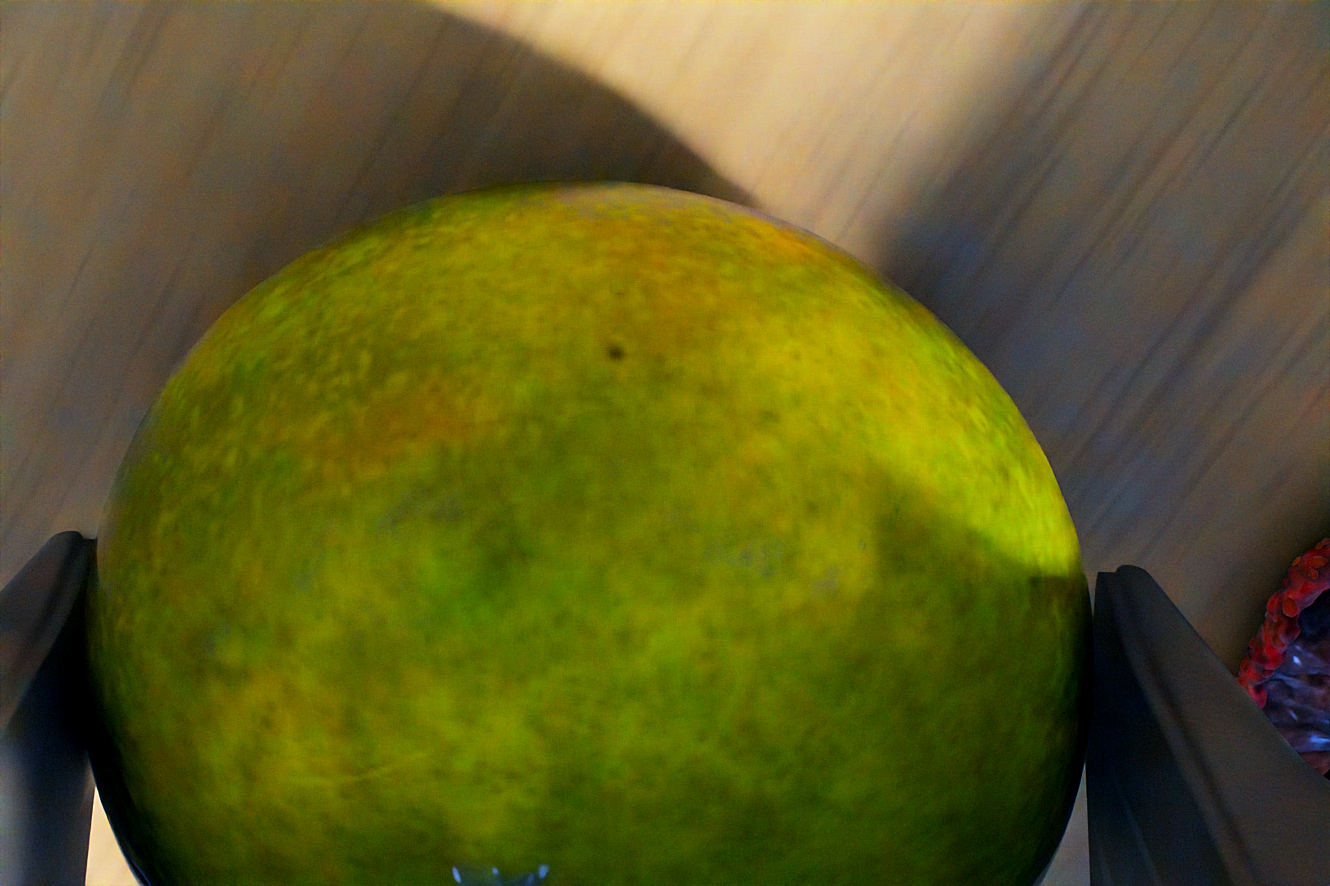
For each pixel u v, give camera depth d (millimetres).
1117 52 207
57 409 226
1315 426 224
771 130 211
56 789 200
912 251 217
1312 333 220
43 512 232
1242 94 209
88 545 211
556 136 212
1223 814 178
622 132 212
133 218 217
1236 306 218
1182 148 211
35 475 230
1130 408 224
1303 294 218
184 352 223
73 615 203
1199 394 223
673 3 206
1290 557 231
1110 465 227
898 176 213
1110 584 207
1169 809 186
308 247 218
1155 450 226
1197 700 190
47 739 197
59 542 210
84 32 208
